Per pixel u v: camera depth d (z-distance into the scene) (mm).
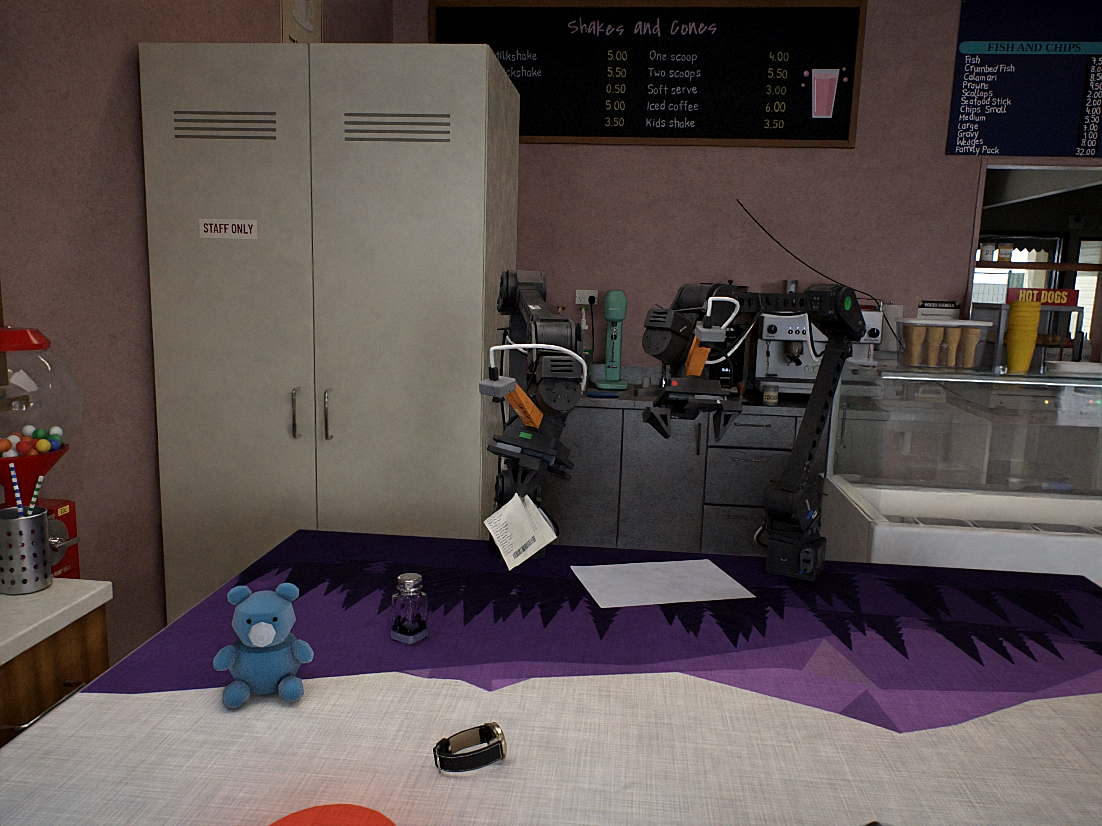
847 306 1579
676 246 4354
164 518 2345
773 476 3867
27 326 1824
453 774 943
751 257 4325
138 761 949
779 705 1121
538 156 4350
